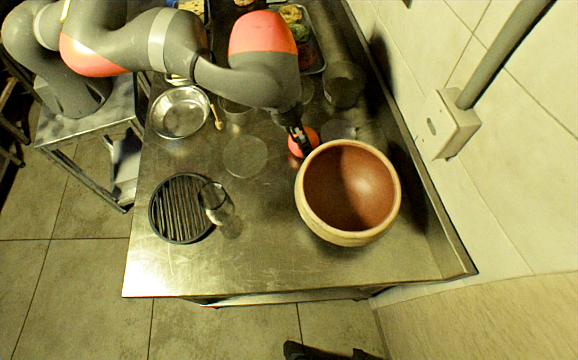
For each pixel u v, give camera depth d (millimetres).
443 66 504
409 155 634
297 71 577
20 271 1529
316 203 659
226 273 633
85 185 1355
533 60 329
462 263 485
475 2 404
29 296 1440
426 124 506
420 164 608
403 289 801
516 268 404
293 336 1153
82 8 646
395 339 950
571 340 370
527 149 354
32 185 1884
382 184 627
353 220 623
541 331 403
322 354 1103
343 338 1120
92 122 1121
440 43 504
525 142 355
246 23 560
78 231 1626
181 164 838
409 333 827
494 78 388
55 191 1825
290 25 1066
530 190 360
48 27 756
